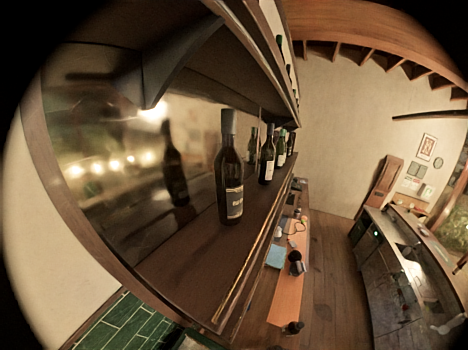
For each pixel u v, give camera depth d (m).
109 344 0.154
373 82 1.661
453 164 1.390
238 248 0.303
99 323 0.145
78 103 0.085
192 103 0.264
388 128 1.959
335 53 1.495
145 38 0.093
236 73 0.252
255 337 0.631
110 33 0.058
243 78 0.282
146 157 0.210
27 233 0.056
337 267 1.993
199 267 0.251
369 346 0.909
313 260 2.139
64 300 0.094
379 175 2.453
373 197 2.735
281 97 0.411
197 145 0.326
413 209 2.188
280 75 0.247
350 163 2.681
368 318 1.210
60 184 0.094
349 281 1.745
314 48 1.764
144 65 0.133
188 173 0.325
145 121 0.185
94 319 0.134
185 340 0.334
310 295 1.605
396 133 1.918
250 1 0.066
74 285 0.115
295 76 1.444
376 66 1.458
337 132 2.492
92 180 0.135
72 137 0.095
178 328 0.416
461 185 1.189
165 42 0.106
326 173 3.037
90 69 0.076
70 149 0.097
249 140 0.632
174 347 0.309
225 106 0.379
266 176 0.617
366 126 2.163
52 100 0.054
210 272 0.243
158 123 0.209
